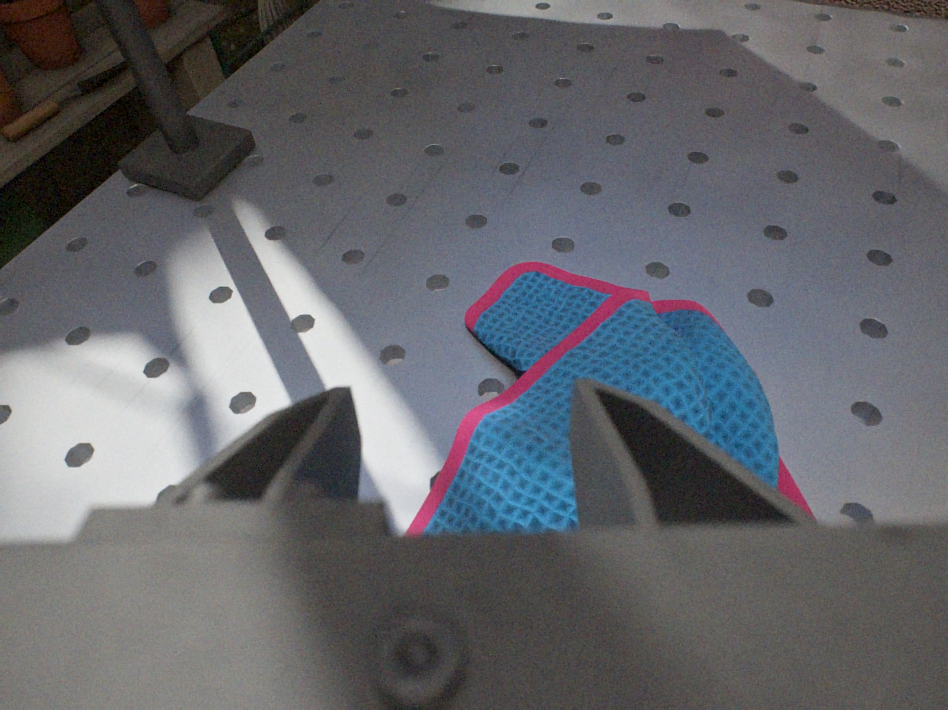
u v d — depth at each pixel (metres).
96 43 1.335
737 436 0.227
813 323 0.289
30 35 1.206
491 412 0.230
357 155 0.381
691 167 0.360
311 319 0.310
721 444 0.229
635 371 0.231
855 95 0.395
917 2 0.486
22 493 0.256
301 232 0.342
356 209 0.352
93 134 1.606
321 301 0.311
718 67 0.422
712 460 0.084
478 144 0.383
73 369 0.293
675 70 0.422
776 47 0.433
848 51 0.426
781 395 0.267
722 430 0.231
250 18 1.981
